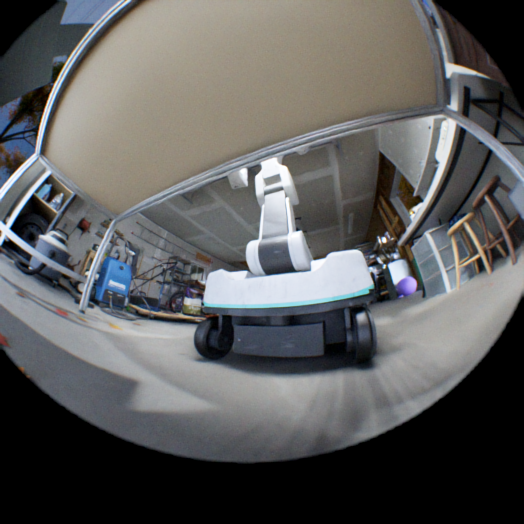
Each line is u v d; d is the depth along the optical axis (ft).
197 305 6.754
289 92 1.124
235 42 0.773
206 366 0.887
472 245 1.733
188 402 0.264
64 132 1.187
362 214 13.034
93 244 8.623
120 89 0.985
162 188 2.094
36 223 2.798
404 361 0.305
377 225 12.004
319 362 0.876
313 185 10.455
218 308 1.404
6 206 1.302
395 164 6.478
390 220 9.333
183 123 1.373
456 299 0.723
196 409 0.211
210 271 19.608
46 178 3.311
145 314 4.304
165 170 1.842
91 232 8.779
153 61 0.834
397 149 5.733
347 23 0.473
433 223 3.010
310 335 0.955
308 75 0.975
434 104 0.782
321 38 0.669
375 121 1.119
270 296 1.207
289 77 1.012
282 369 0.842
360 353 0.580
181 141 1.535
